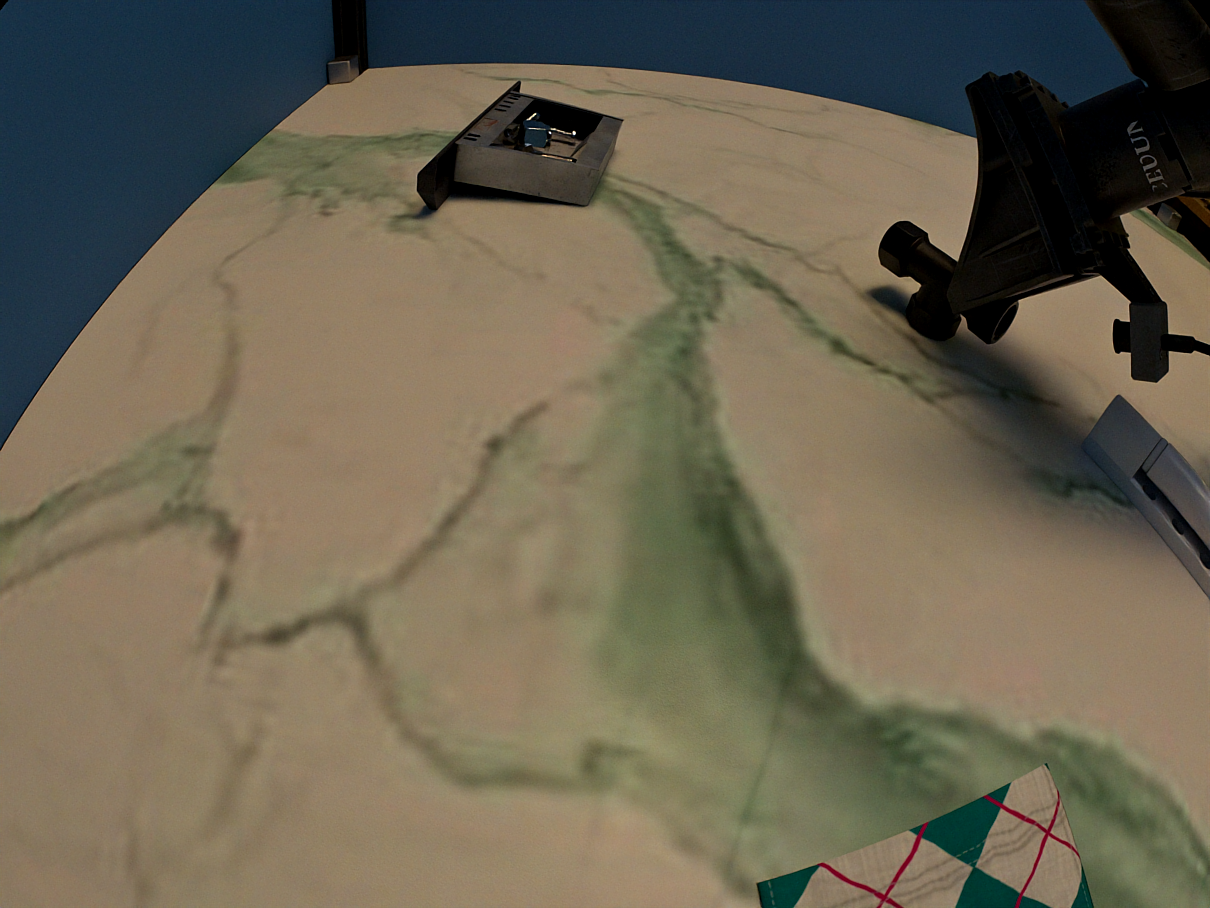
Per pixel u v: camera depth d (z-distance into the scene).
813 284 0.360
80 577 0.201
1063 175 0.217
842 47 0.609
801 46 0.615
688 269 0.357
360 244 0.359
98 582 0.201
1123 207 0.215
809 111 0.607
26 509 0.217
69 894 0.123
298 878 0.148
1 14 0.150
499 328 0.310
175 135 0.356
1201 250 1.158
